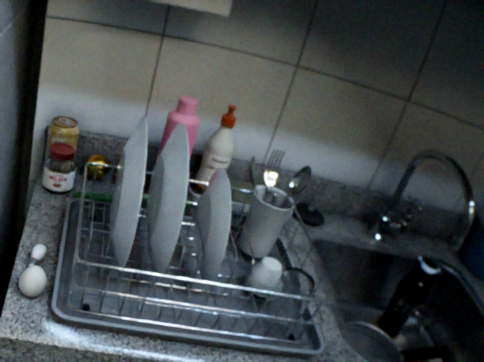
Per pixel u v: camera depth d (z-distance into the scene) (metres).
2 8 0.741
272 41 0.920
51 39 0.987
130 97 1.048
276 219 0.840
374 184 1.084
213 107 1.035
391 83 0.921
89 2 0.927
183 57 0.975
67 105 1.079
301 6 0.862
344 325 0.814
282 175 1.091
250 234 0.886
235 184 1.096
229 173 1.109
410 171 0.955
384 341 0.941
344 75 0.934
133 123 1.086
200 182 0.910
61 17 0.954
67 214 0.942
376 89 0.938
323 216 1.091
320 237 1.037
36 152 1.163
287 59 0.938
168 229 0.694
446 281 1.030
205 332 0.768
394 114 0.964
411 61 0.879
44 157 1.146
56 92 1.062
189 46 0.958
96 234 0.938
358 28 0.863
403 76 0.904
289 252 0.974
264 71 0.964
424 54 0.861
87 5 0.932
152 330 0.731
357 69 0.919
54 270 0.850
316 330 0.766
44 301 0.790
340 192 1.093
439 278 1.043
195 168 1.113
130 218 0.685
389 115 0.968
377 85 0.931
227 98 1.017
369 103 0.961
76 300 0.795
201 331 0.769
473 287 0.966
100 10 0.935
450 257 1.057
